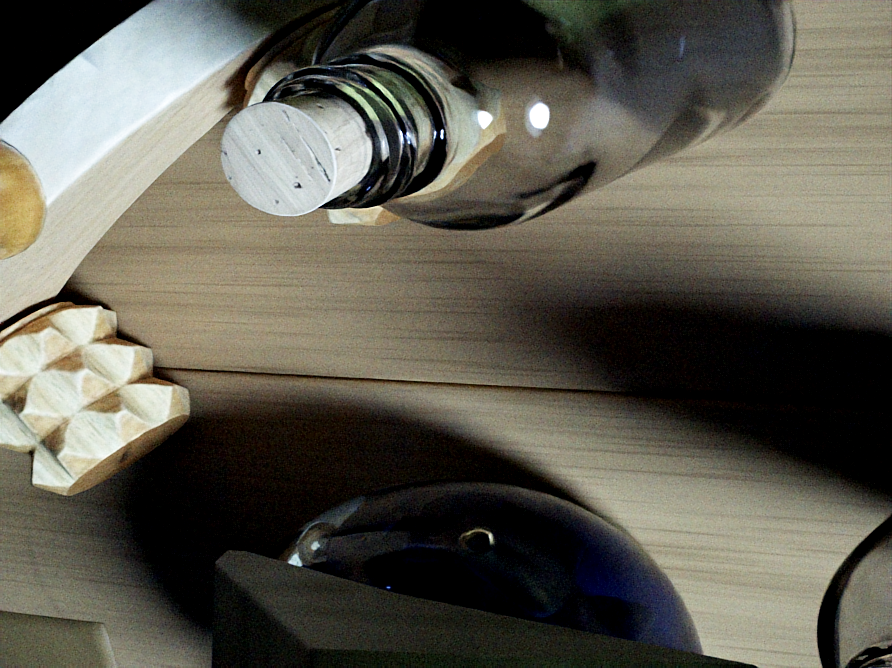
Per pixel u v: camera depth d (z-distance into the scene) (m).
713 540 0.344
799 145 0.310
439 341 0.358
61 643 0.437
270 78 0.318
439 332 0.357
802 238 0.316
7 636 0.445
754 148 0.314
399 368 0.364
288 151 0.231
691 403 0.337
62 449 0.367
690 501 0.343
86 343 0.376
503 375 0.353
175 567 0.411
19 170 0.324
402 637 0.110
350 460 0.378
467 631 0.115
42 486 0.376
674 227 0.326
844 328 0.318
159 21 0.320
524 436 0.356
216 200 0.372
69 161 0.325
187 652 0.418
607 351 0.341
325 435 0.378
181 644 0.418
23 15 0.379
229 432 0.390
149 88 0.320
